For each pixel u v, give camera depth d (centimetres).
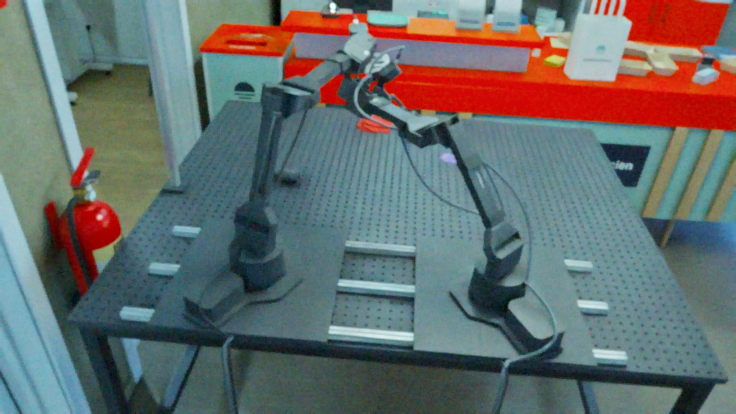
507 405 205.6
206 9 258.8
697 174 255.3
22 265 132.5
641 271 144.0
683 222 313.5
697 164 252.5
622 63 252.7
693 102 235.7
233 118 204.5
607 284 139.0
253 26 258.2
